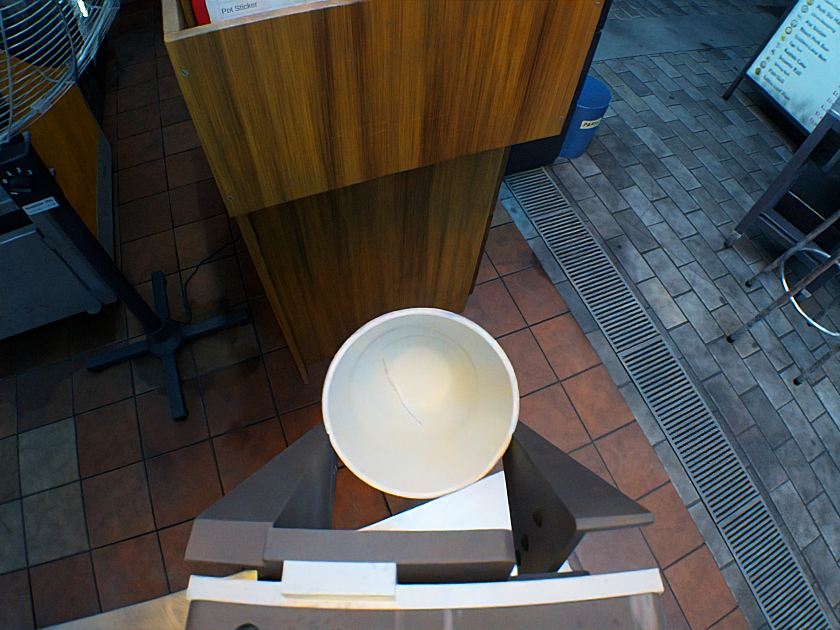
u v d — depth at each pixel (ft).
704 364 5.001
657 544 4.023
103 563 3.651
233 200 2.156
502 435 0.588
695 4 9.728
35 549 3.627
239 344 4.838
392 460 0.628
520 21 1.940
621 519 0.335
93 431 4.254
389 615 0.287
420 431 0.697
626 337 5.140
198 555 0.311
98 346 4.716
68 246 3.846
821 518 4.128
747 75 7.183
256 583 0.300
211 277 5.238
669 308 5.356
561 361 4.944
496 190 3.641
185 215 5.669
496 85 2.199
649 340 5.118
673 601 3.756
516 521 0.538
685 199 6.299
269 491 0.391
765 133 7.312
